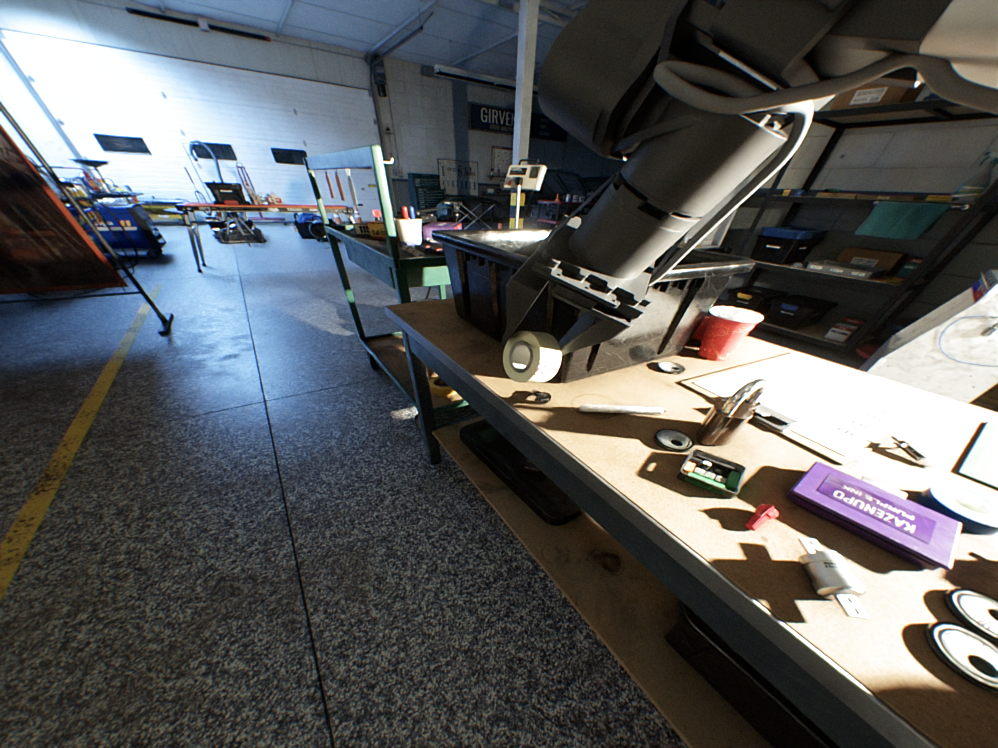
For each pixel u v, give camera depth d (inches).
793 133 5.99
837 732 10.57
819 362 25.03
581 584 27.91
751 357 25.72
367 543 38.43
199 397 61.98
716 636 18.50
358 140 294.91
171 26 216.02
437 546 38.48
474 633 31.15
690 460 14.90
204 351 78.04
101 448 49.65
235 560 36.09
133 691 26.68
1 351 73.90
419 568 36.19
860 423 18.26
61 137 221.72
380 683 27.76
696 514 12.77
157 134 239.03
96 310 97.53
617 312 9.07
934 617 9.92
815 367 24.24
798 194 86.11
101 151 231.88
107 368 69.53
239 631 30.49
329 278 140.21
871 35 4.26
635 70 6.10
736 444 16.52
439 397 53.31
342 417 58.60
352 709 26.32
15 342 77.90
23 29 193.27
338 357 78.30
